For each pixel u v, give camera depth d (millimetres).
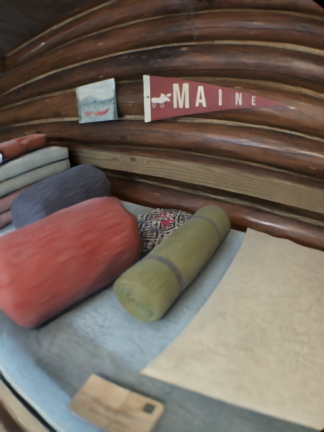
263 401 270
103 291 618
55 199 724
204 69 800
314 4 401
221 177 871
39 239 473
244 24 607
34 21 1016
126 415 294
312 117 642
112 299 593
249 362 326
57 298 462
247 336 371
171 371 353
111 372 406
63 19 1016
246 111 781
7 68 1476
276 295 440
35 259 439
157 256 548
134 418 289
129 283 493
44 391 347
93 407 305
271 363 313
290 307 400
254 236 706
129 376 398
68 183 792
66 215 549
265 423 267
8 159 939
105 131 1185
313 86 607
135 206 1070
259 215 944
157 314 477
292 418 227
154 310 482
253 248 625
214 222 700
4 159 897
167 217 938
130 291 497
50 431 306
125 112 1095
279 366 304
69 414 310
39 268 436
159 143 1061
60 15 984
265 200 888
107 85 1042
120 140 1169
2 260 406
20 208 687
